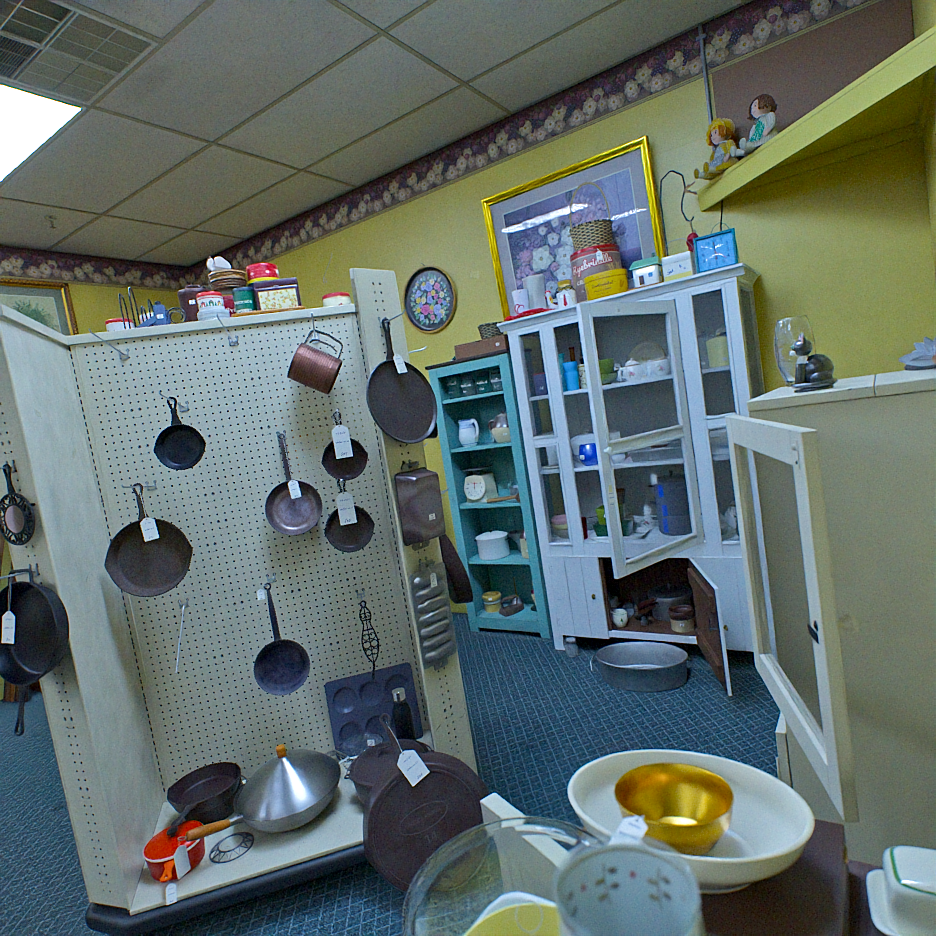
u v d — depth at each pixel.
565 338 3.450
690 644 3.153
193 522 2.163
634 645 3.001
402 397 1.817
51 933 1.865
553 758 2.349
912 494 1.082
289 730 2.277
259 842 1.882
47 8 2.132
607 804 0.744
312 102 3.000
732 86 2.816
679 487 2.966
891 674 1.145
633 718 2.540
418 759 1.804
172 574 2.009
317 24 2.438
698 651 3.059
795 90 2.687
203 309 2.221
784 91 2.710
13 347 1.607
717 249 2.601
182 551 2.022
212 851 1.865
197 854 1.814
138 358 2.095
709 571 2.810
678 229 3.053
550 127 3.328
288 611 2.254
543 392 3.250
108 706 1.813
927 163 2.409
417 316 4.021
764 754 2.173
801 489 0.798
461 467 3.864
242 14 2.316
